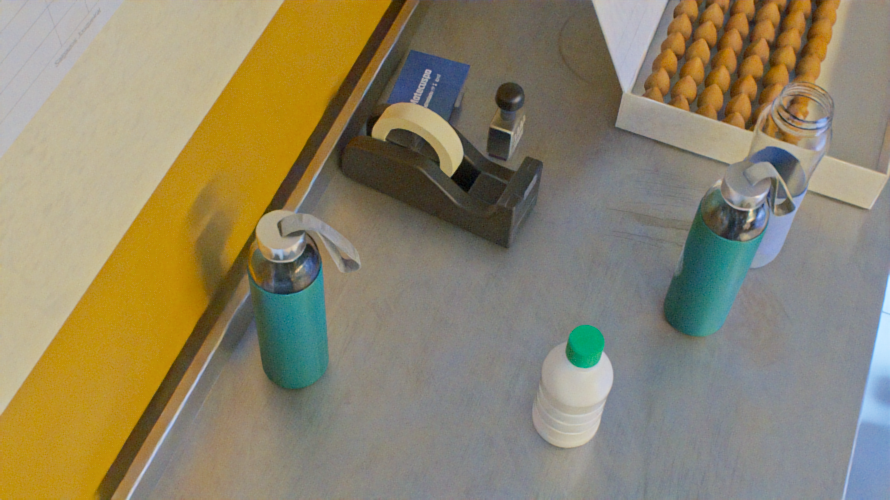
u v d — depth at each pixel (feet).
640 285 4.221
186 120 3.286
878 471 7.051
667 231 4.364
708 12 4.871
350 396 3.902
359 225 4.297
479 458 3.804
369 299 4.120
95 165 2.872
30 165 2.591
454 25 4.904
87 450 3.380
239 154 3.749
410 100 4.585
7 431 2.889
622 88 4.455
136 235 3.222
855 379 4.057
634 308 4.164
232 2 3.320
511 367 4.001
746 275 4.273
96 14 2.620
